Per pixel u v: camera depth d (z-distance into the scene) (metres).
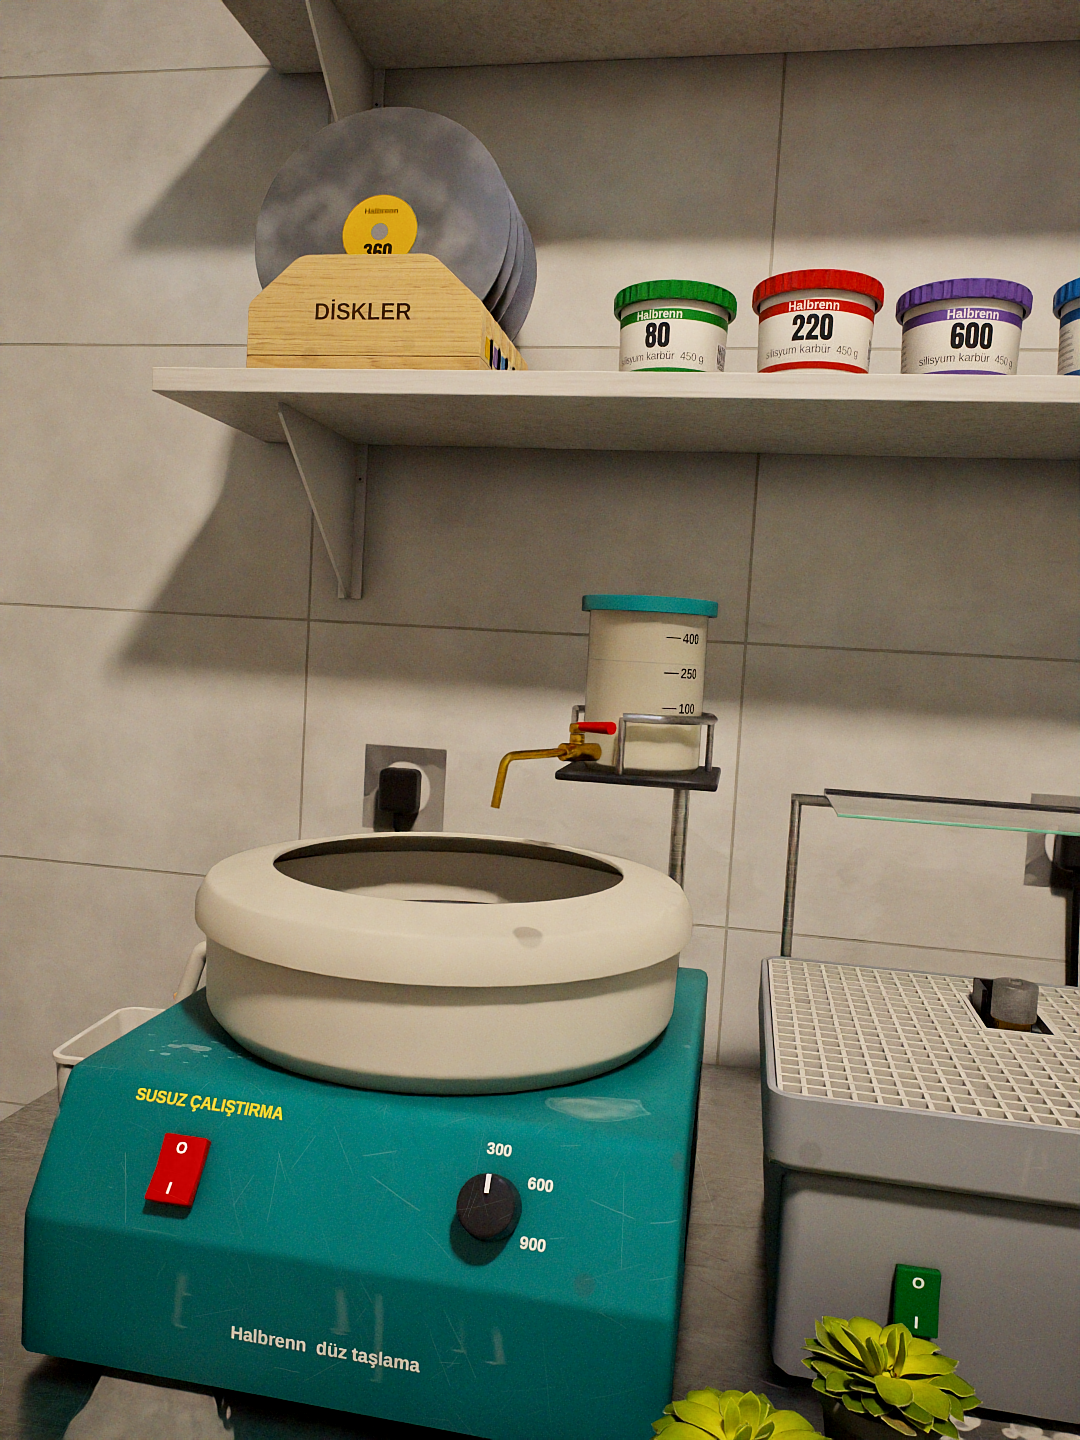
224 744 1.044
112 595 1.058
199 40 1.012
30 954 1.094
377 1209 0.502
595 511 0.968
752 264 0.932
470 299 0.788
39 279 1.054
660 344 0.808
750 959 0.963
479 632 0.993
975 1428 0.520
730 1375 0.548
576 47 0.927
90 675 1.066
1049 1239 0.507
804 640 0.941
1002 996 0.641
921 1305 0.516
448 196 0.819
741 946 0.964
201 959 0.745
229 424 0.941
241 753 1.042
